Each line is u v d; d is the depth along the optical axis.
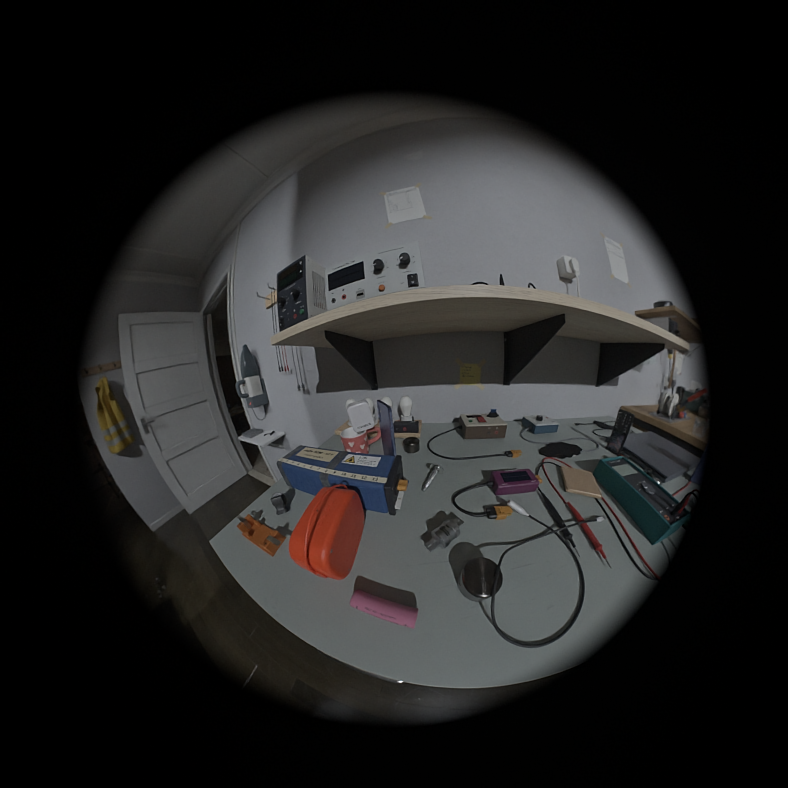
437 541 0.148
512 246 0.275
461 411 0.522
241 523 0.148
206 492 0.836
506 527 0.151
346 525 0.139
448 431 0.458
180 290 0.519
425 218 0.310
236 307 0.631
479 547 0.137
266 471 1.452
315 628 0.056
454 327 0.374
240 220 0.371
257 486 1.188
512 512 0.162
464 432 0.408
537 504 0.164
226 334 2.307
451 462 0.324
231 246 0.474
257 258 0.485
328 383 0.622
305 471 0.233
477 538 0.150
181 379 0.694
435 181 0.222
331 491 0.168
